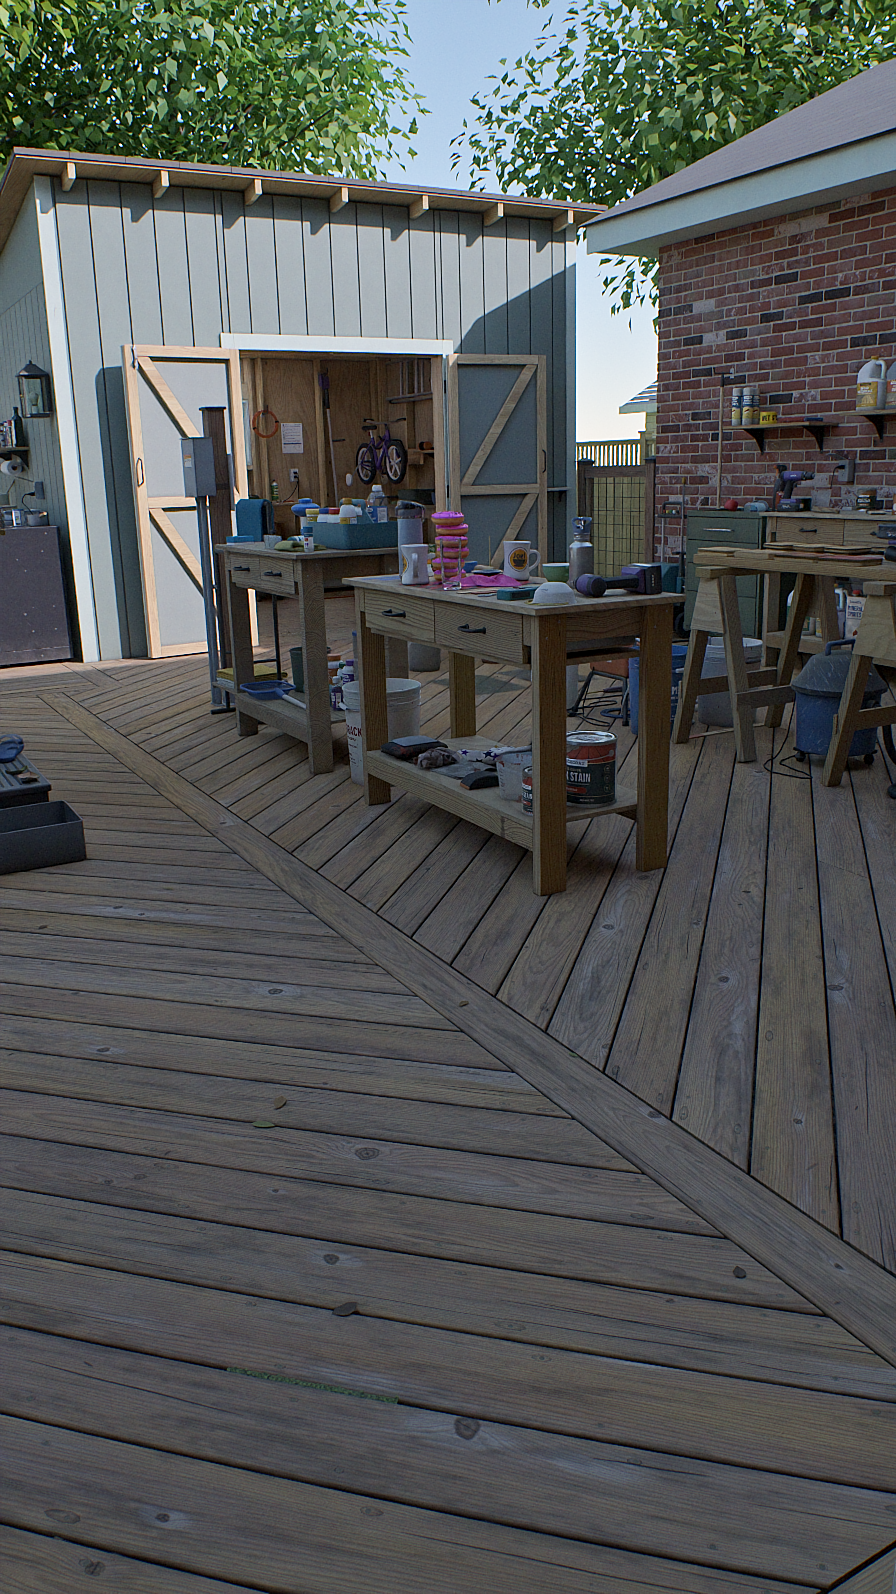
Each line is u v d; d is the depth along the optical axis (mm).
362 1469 1376
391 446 10814
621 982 2682
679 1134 2063
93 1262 1759
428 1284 1697
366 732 4083
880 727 5171
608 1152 2016
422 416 10960
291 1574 1241
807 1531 1275
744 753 4599
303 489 11423
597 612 3156
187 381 7404
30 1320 1636
